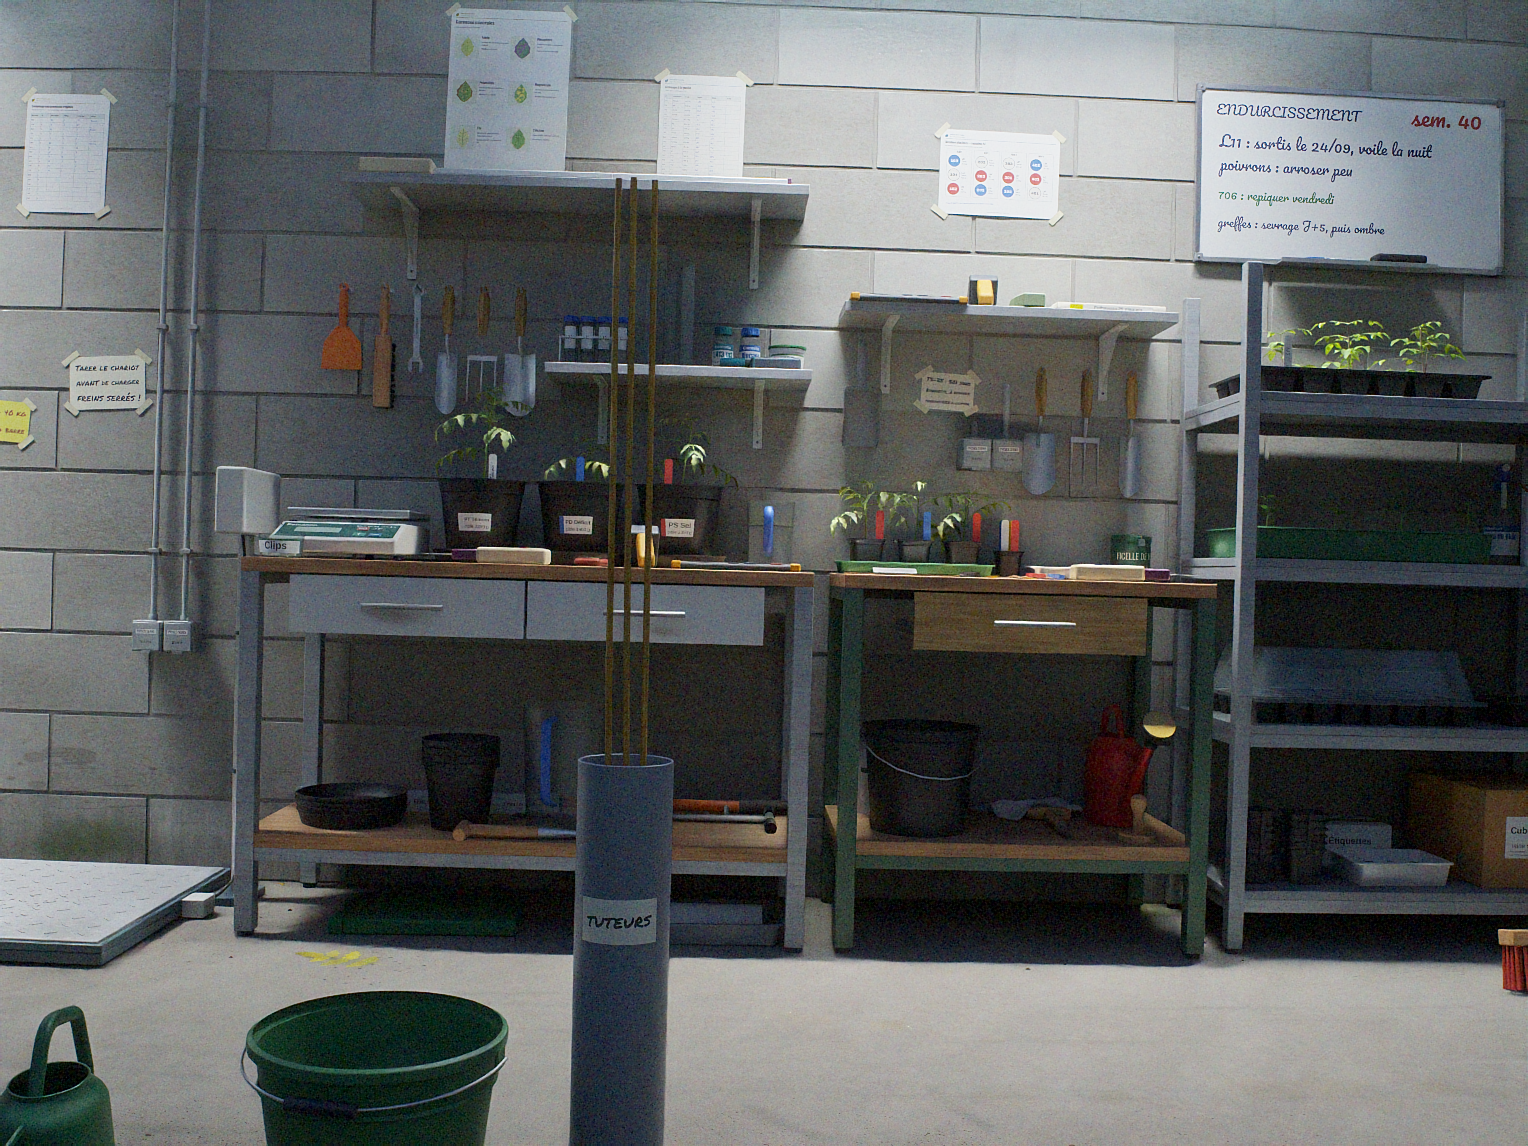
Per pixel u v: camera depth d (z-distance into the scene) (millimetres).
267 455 3442
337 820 2995
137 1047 2237
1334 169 3474
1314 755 3491
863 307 3246
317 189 3441
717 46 3457
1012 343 3473
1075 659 3482
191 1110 1990
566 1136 1956
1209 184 3468
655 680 3461
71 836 3436
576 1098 1586
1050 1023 2521
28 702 3433
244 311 3442
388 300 3380
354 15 3441
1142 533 3481
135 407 3434
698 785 3464
